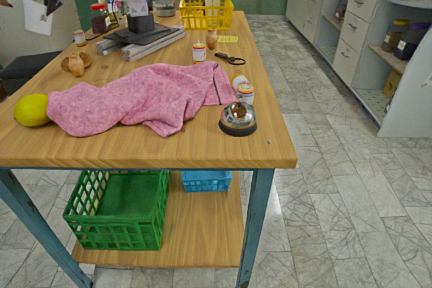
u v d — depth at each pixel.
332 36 2.986
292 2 3.795
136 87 0.605
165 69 0.739
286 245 1.219
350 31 2.166
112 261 0.947
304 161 1.661
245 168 0.564
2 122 0.589
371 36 1.926
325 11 2.800
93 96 0.577
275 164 0.508
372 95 2.144
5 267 1.108
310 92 2.361
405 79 1.560
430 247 1.197
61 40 2.582
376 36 1.924
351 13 2.122
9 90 1.568
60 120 0.530
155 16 1.314
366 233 1.259
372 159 1.679
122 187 1.218
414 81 1.568
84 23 3.069
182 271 1.122
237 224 1.077
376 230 1.269
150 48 0.902
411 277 1.088
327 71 2.725
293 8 3.763
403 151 1.744
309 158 1.683
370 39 1.942
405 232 1.254
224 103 0.646
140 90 0.587
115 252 0.975
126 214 1.103
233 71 0.800
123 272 1.109
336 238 1.244
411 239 1.224
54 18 2.426
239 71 0.800
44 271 1.089
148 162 0.503
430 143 1.817
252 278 1.100
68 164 0.505
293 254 1.184
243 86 0.599
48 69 0.824
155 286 1.068
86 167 0.511
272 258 1.170
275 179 1.539
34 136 0.547
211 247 0.999
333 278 1.090
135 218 0.840
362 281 1.072
